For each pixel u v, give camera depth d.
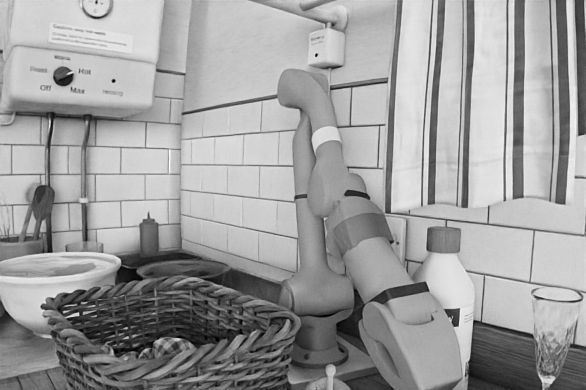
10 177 0.960
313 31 0.942
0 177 0.939
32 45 0.779
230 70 1.159
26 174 0.994
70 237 1.104
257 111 1.066
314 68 0.945
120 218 1.220
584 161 0.604
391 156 0.518
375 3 0.830
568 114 0.390
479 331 0.709
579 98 0.436
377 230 0.584
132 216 1.248
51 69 0.819
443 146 0.487
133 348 0.648
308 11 0.817
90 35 0.871
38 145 1.011
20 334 0.707
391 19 0.808
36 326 0.679
